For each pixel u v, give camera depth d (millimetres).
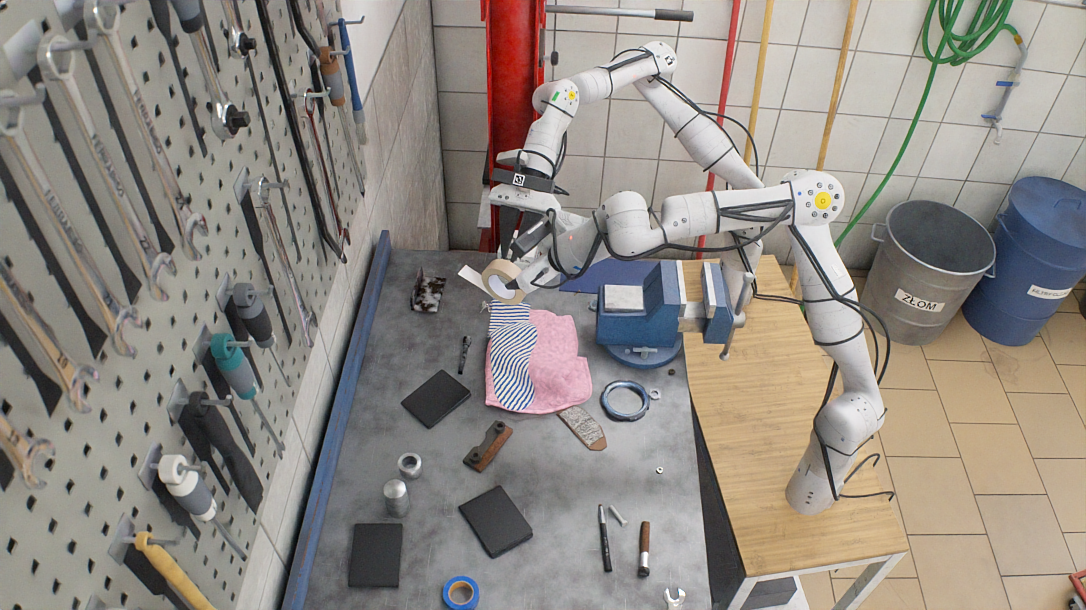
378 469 1401
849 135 2647
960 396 2670
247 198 970
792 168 2767
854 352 1297
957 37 2271
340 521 1324
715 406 1725
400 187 2064
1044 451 2507
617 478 1405
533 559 1290
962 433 2557
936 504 2361
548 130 1539
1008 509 2348
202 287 852
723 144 1721
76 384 556
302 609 1204
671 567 1286
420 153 2343
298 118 1149
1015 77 2384
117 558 674
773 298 1969
